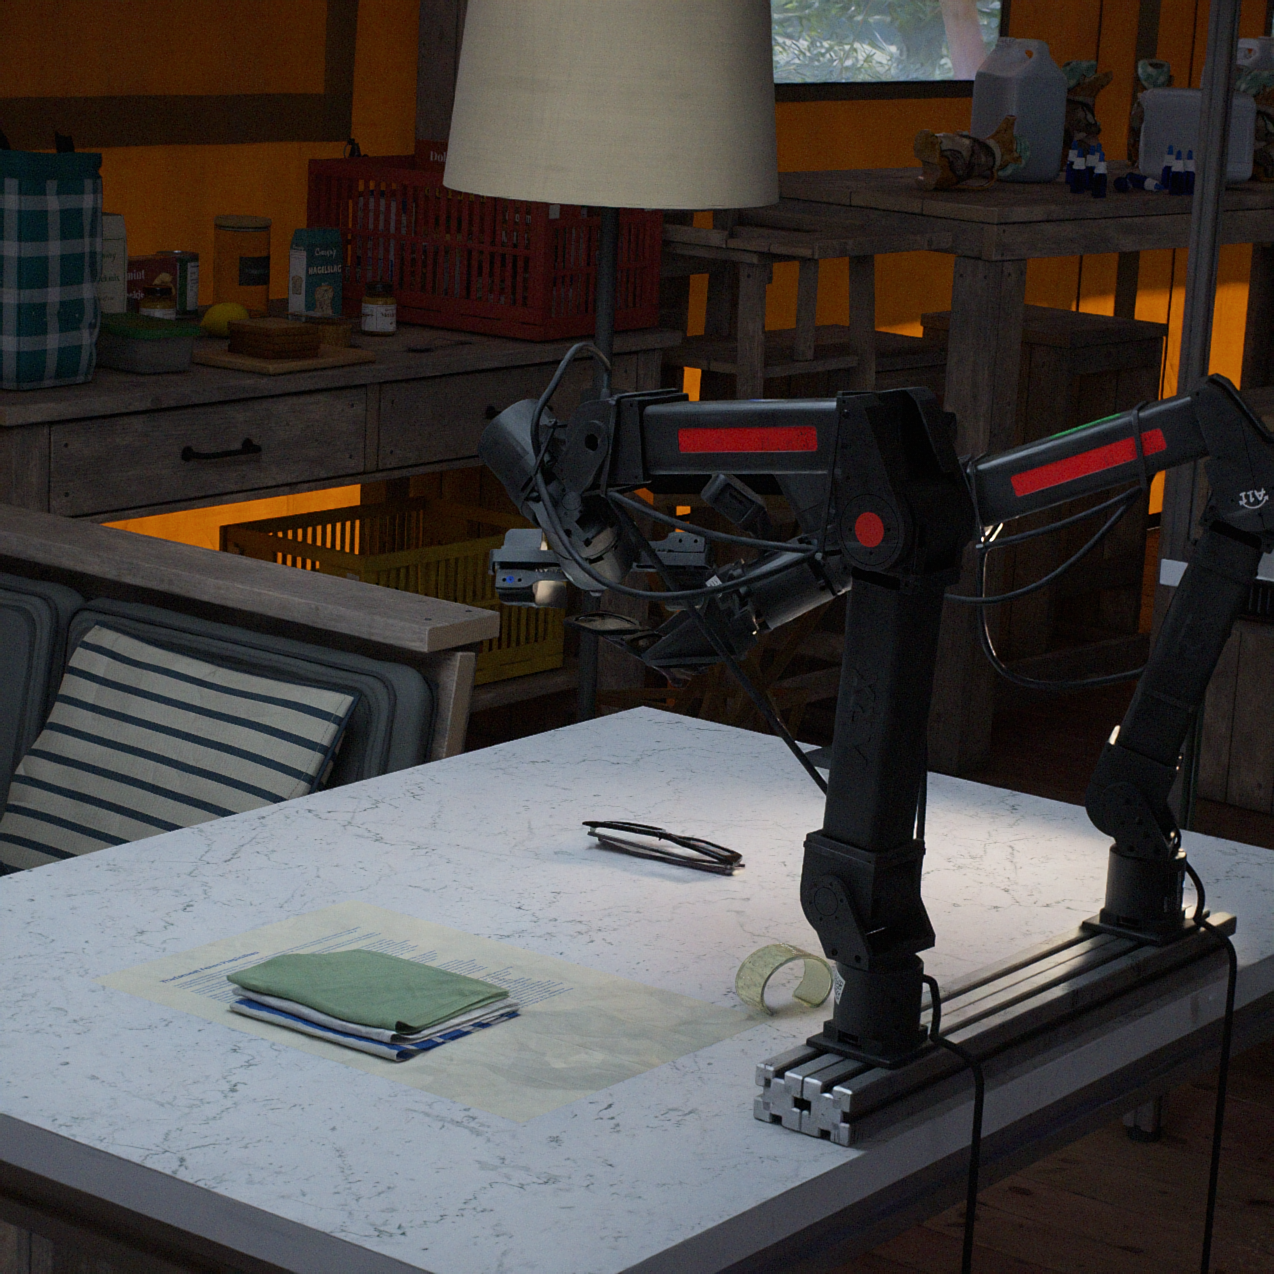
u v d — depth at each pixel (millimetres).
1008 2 8004
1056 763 6468
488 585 5842
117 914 2641
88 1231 2186
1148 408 2508
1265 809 6174
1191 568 2518
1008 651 7334
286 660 3666
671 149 3534
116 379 5002
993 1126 2357
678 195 3543
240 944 2581
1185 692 2537
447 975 2496
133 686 3648
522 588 2506
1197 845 3006
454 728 3644
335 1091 2277
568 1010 2468
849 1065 2264
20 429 4731
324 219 5886
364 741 3588
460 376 5486
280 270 6149
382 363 5317
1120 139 8557
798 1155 2204
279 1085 2283
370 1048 2347
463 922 2667
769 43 3639
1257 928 2764
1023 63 6734
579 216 5704
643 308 5899
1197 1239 4143
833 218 6253
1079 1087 2456
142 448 4930
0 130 5078
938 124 7854
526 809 3009
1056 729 6742
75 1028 2375
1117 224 6378
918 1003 2284
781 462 2253
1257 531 2496
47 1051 2325
